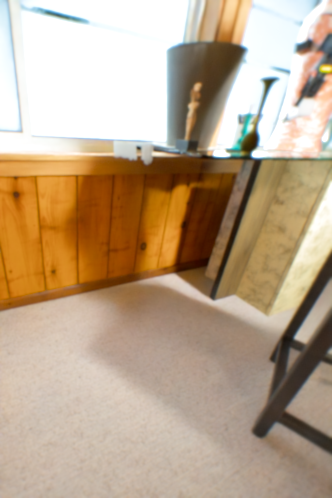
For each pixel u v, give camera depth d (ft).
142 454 2.205
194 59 2.480
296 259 3.533
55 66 3.061
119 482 2.019
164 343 3.405
